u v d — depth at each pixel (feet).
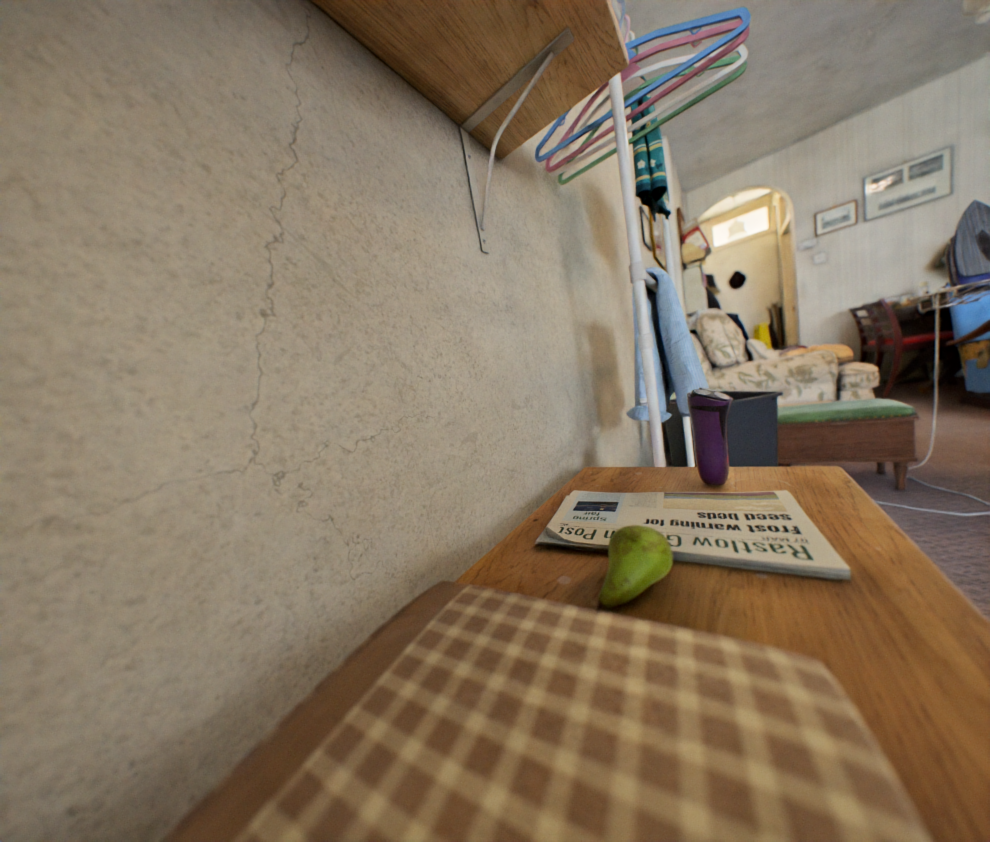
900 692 0.616
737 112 9.055
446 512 1.593
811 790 0.386
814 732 0.445
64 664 0.676
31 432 0.664
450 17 1.341
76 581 0.695
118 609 0.739
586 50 1.586
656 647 0.627
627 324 4.934
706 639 0.635
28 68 0.692
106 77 0.782
